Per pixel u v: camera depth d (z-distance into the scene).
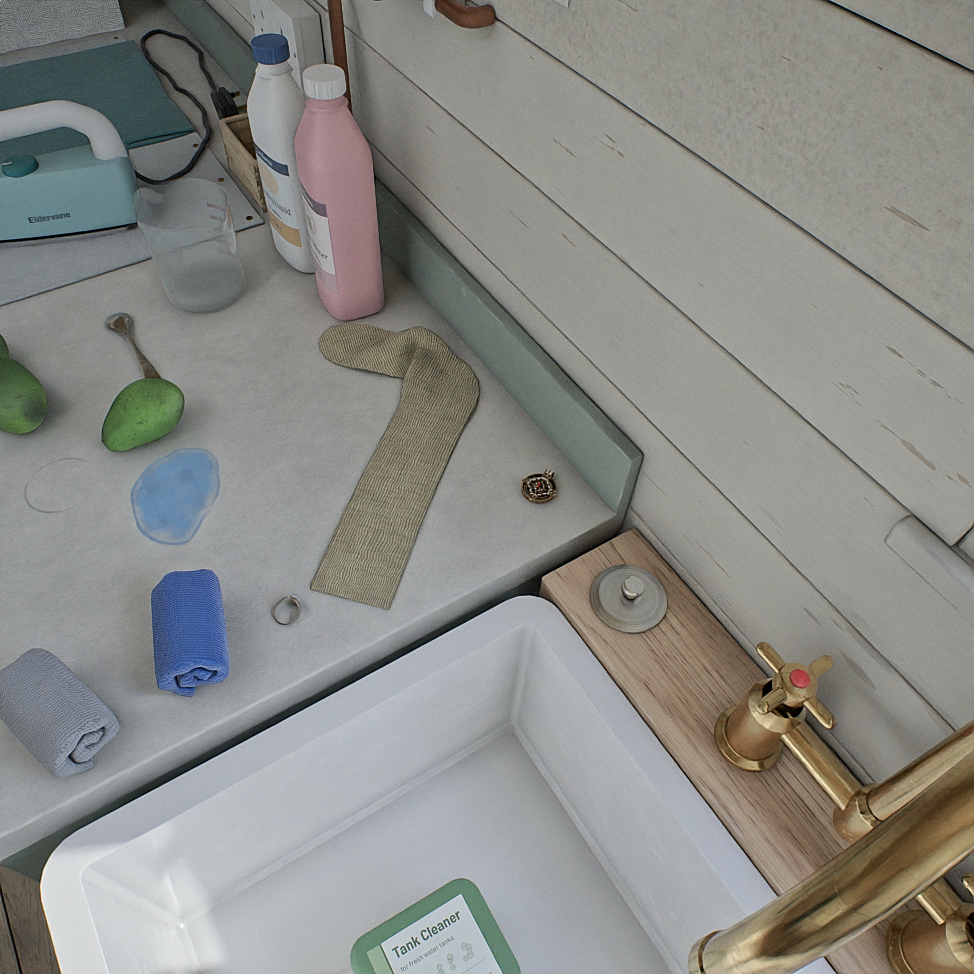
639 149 0.520
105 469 0.739
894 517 0.462
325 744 0.625
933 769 0.425
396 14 0.725
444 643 0.663
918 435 0.423
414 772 0.797
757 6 0.398
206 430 0.774
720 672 0.644
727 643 0.661
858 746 0.580
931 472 0.426
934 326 0.389
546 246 0.670
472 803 0.803
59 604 0.649
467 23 0.590
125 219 0.952
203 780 0.585
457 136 0.722
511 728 0.853
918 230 0.374
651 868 0.670
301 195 0.846
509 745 0.842
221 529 0.702
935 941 0.475
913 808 0.249
